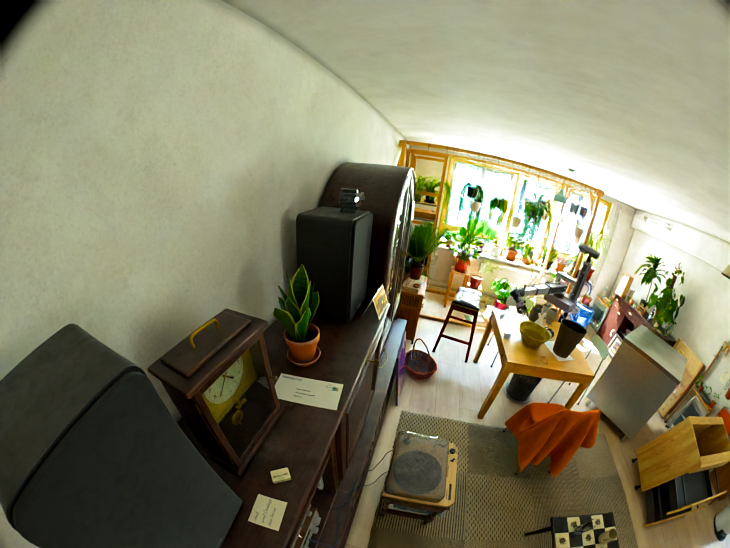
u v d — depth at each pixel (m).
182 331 0.593
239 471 0.479
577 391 1.865
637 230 3.208
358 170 1.334
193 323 0.633
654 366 1.585
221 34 0.348
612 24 0.192
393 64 0.826
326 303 1.103
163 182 0.424
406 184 1.366
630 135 0.745
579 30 0.279
